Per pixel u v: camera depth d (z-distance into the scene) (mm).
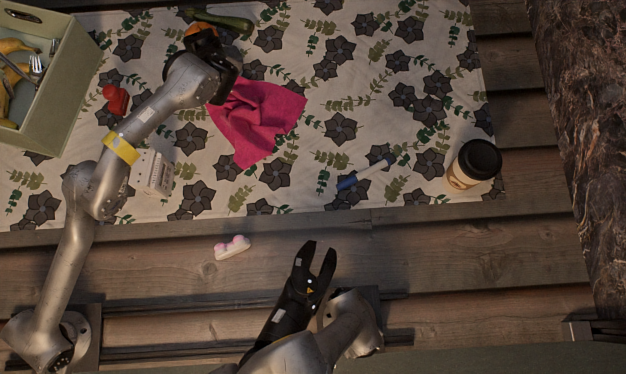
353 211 994
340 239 978
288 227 988
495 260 959
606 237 881
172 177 1010
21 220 1003
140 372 1751
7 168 1037
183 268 968
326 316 897
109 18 1141
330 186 1010
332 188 1008
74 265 713
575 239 967
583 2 906
